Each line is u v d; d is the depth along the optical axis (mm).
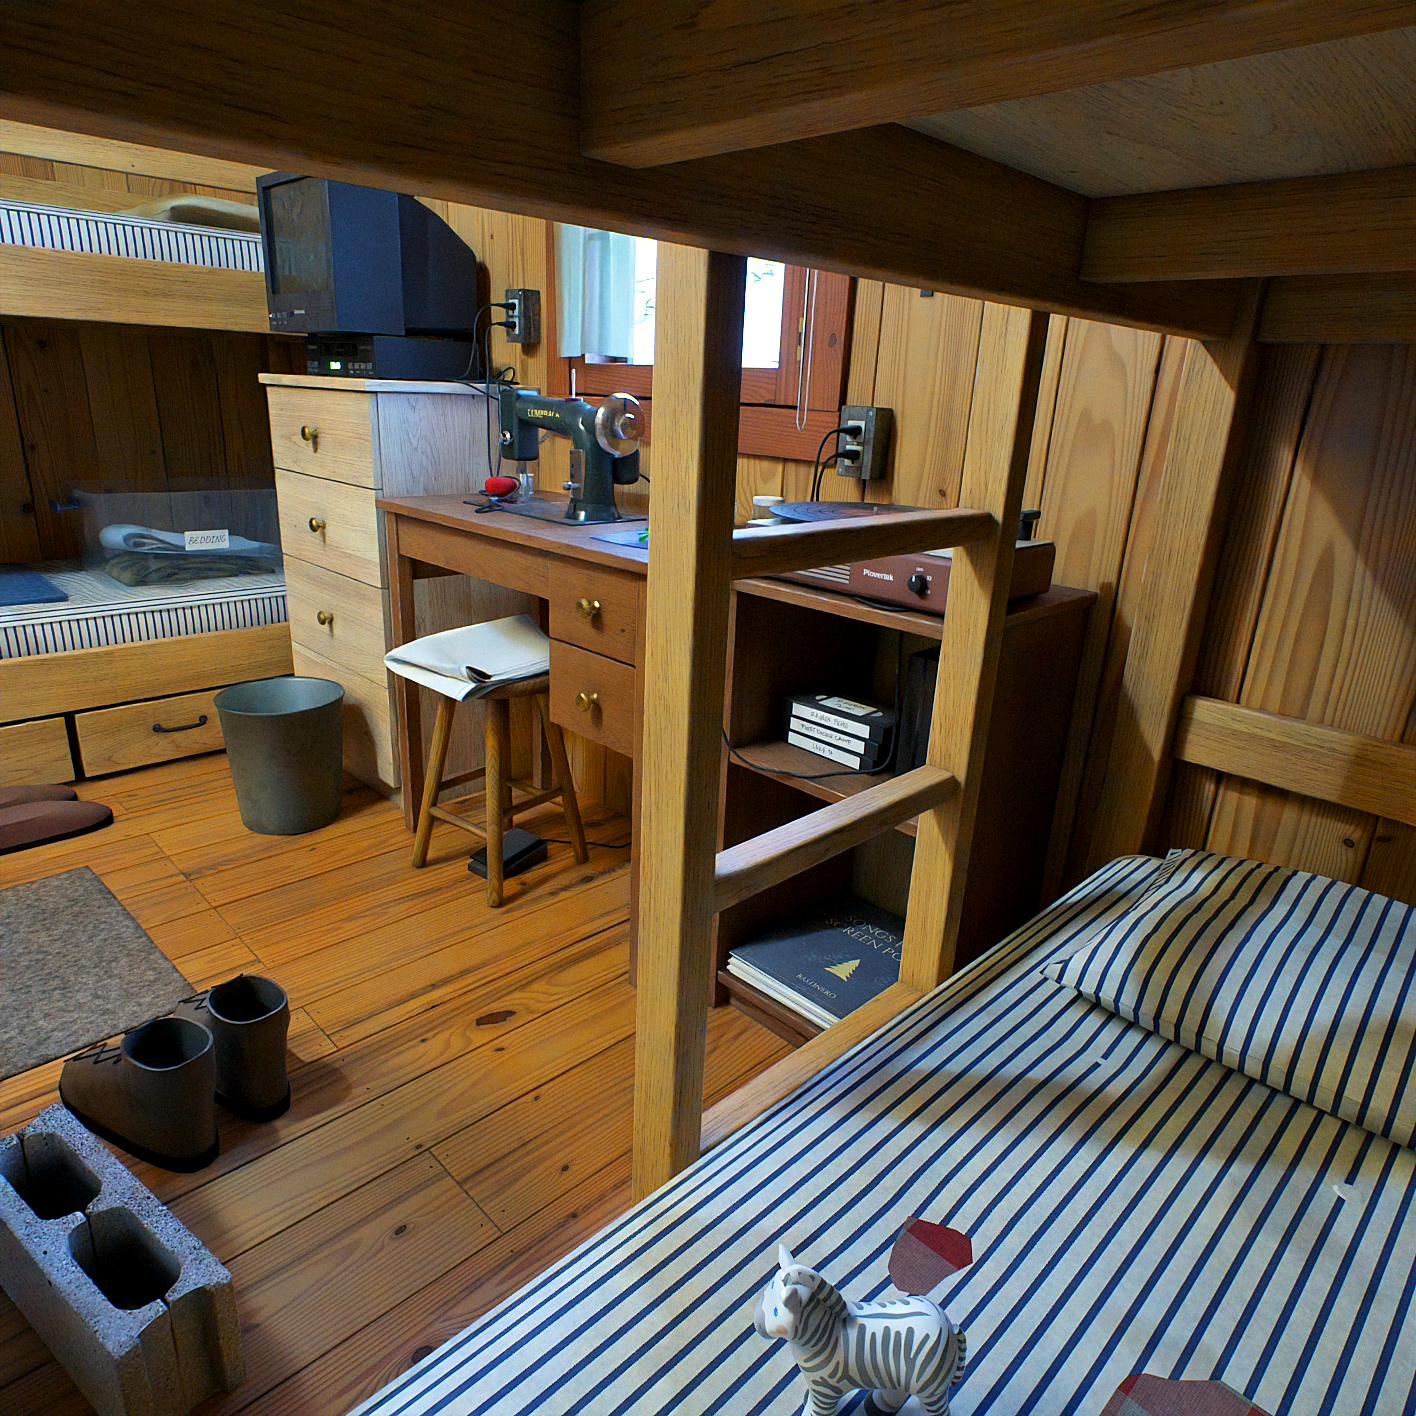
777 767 1393
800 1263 651
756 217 556
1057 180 756
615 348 1947
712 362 611
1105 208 808
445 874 1992
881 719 1387
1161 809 1345
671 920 745
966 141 654
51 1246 960
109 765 2349
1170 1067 866
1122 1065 876
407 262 2099
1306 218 710
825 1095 811
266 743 2033
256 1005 1386
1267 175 709
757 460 1781
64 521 2869
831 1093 812
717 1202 694
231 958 1677
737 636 1396
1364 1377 597
